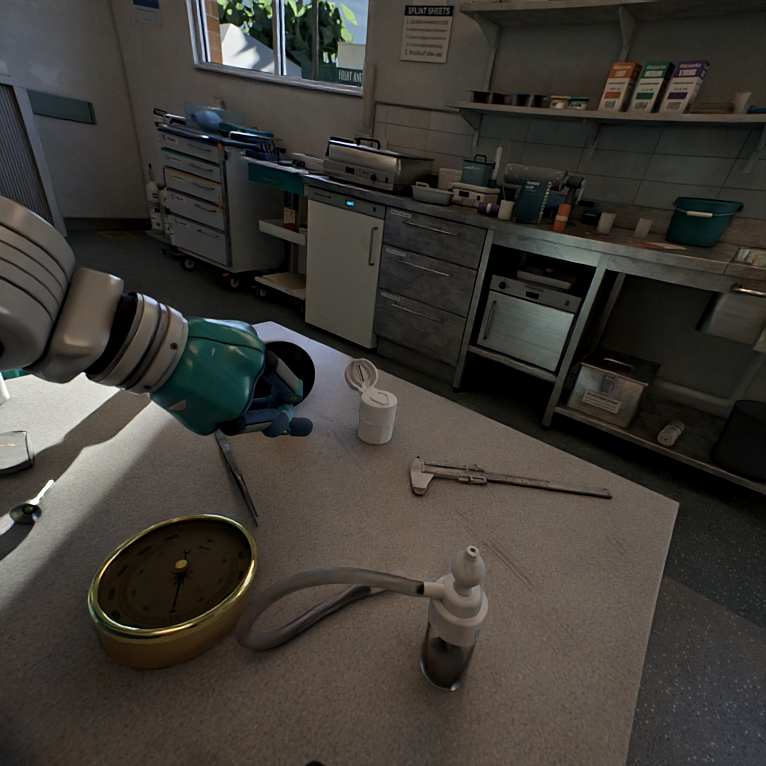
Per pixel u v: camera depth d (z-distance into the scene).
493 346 2.333
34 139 3.475
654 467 2.135
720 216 1.924
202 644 0.346
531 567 0.459
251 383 0.310
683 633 1.401
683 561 1.648
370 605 0.397
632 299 2.412
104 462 0.511
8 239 0.237
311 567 0.422
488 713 0.341
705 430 2.194
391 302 2.563
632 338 2.469
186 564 0.365
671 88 1.923
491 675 0.363
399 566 0.436
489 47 2.451
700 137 2.100
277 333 0.879
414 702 0.340
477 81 2.526
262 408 0.370
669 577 1.574
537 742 0.332
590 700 0.362
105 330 0.264
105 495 0.471
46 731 0.309
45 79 3.793
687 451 2.003
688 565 1.636
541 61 2.340
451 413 0.700
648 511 0.563
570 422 2.394
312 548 0.440
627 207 2.289
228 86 3.534
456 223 2.197
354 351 2.814
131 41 3.963
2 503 0.453
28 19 3.650
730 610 1.505
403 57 2.708
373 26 2.767
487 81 2.481
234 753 0.305
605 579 0.461
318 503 0.493
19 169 3.492
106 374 0.273
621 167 2.276
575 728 0.344
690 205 1.948
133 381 0.281
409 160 2.473
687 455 1.974
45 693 0.325
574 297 2.038
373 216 2.488
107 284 0.278
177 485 0.492
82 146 4.070
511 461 0.611
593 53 2.221
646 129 2.189
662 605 1.471
